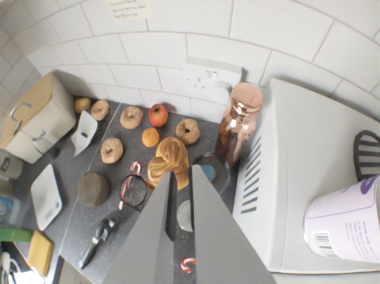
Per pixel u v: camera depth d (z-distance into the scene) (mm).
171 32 302
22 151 430
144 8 261
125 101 601
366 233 62
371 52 149
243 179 355
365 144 168
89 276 332
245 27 244
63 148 533
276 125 214
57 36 359
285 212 160
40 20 302
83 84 575
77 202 434
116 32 327
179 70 392
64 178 474
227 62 327
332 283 110
